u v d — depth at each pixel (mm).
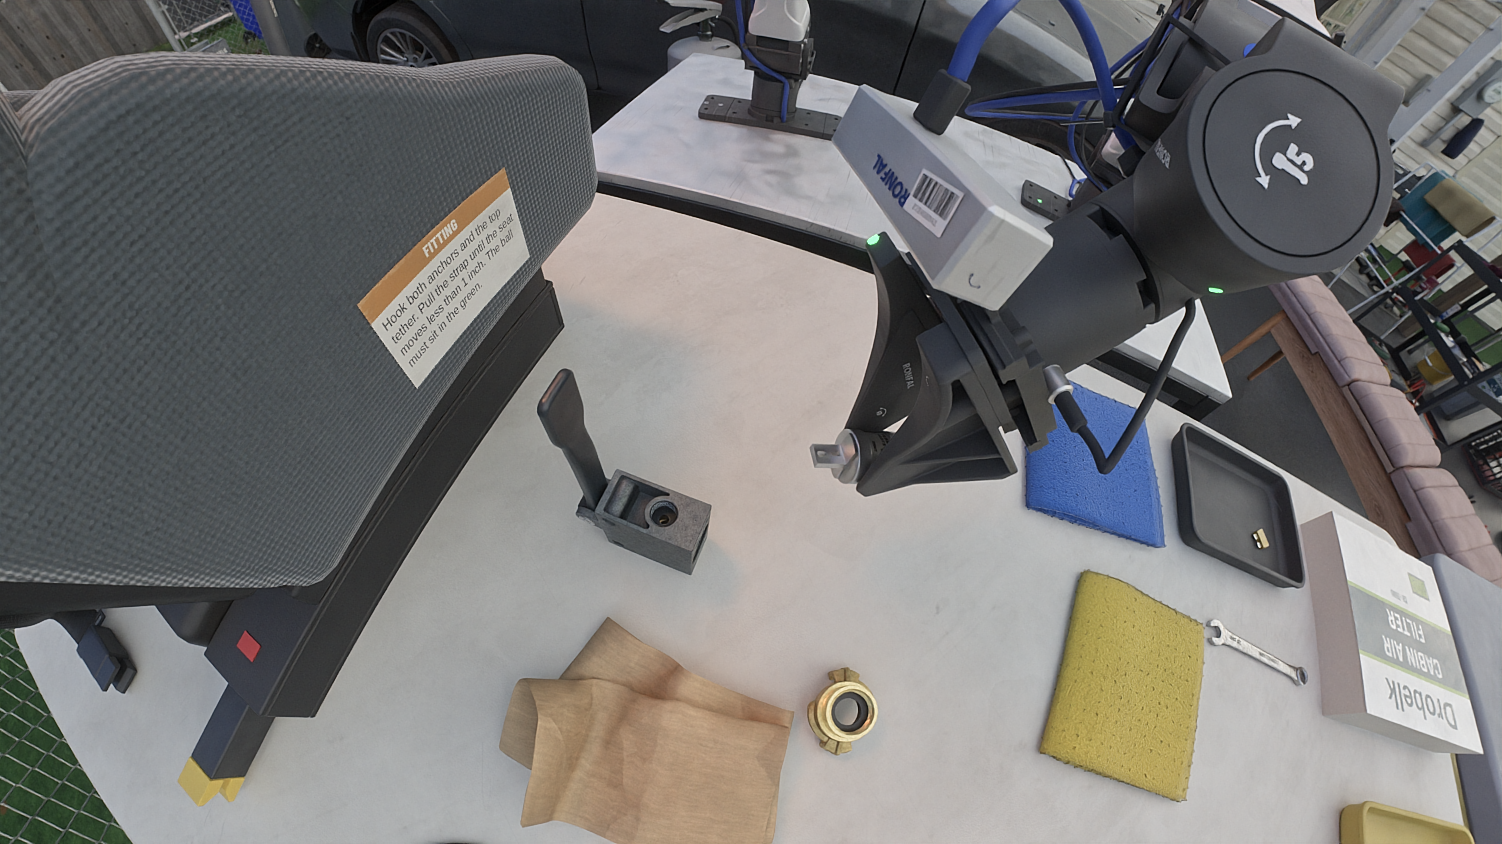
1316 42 54
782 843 232
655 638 295
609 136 585
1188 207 86
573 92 235
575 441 230
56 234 62
